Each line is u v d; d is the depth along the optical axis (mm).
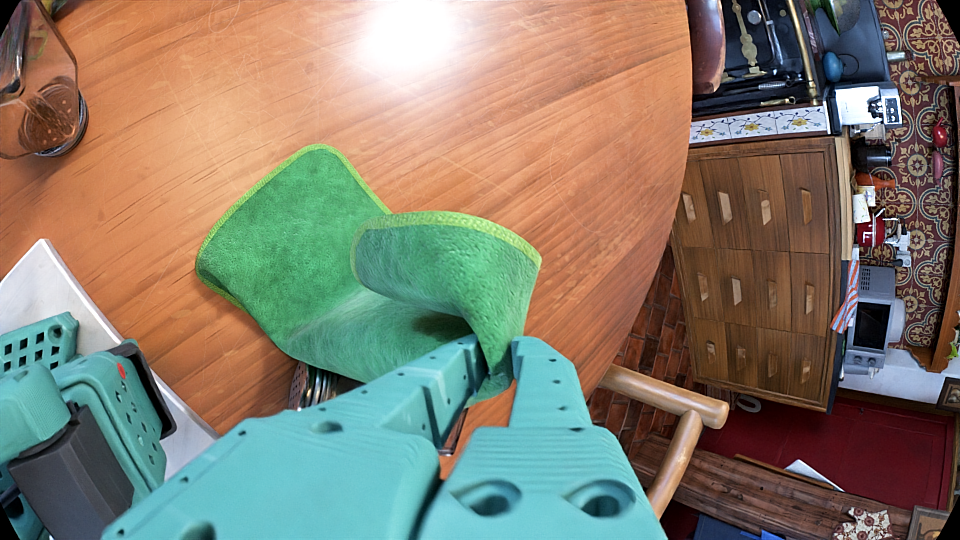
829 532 1058
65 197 141
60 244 141
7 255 120
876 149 1262
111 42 144
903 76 1033
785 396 1797
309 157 222
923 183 1160
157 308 177
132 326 169
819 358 1551
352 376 178
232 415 204
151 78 163
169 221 179
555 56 340
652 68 444
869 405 1904
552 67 338
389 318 162
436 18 266
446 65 274
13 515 73
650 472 1822
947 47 776
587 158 372
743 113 1343
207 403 195
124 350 119
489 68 297
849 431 1873
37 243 126
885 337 1370
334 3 220
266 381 216
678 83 488
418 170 268
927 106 994
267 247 205
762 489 1431
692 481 1653
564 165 353
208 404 195
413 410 76
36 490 52
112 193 158
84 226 149
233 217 198
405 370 88
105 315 159
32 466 53
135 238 168
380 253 117
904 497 1268
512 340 104
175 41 167
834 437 1915
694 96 1414
